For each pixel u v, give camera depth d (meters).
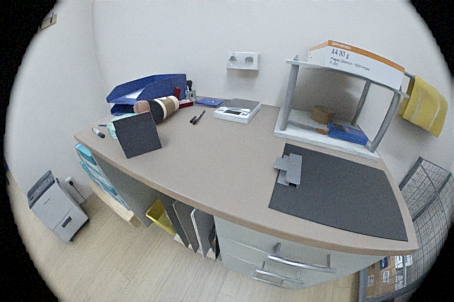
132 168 0.309
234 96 0.733
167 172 0.305
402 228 0.166
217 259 0.837
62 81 0.692
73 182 0.944
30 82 0.376
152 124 0.331
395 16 0.225
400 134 0.479
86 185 1.117
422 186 0.507
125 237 0.903
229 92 0.730
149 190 0.960
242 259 0.486
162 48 0.704
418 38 0.202
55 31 0.401
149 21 0.621
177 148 0.379
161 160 0.337
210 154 0.361
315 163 0.335
